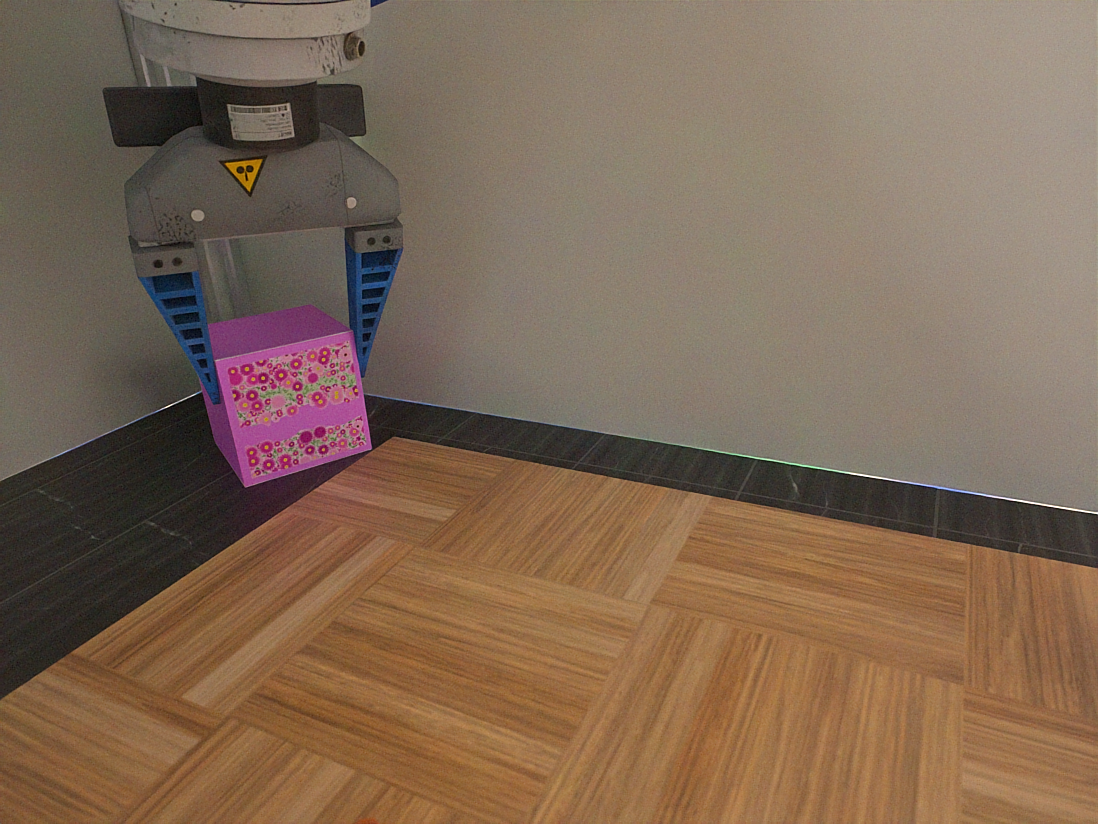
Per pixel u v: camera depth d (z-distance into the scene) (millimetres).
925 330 378
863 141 359
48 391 481
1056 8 311
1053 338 355
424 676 293
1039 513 378
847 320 393
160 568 371
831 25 347
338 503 416
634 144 406
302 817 240
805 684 280
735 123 380
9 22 433
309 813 241
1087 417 362
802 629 307
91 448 500
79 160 478
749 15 360
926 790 238
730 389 435
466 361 510
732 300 415
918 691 275
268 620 328
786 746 256
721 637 305
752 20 360
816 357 407
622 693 281
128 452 492
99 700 290
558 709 275
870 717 265
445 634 315
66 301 483
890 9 335
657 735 262
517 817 236
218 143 345
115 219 504
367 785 249
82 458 487
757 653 296
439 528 389
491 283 478
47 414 482
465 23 422
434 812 239
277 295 563
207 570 364
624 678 287
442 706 279
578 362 472
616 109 403
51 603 349
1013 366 367
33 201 458
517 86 422
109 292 508
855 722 263
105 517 418
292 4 295
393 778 251
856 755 251
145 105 375
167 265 368
